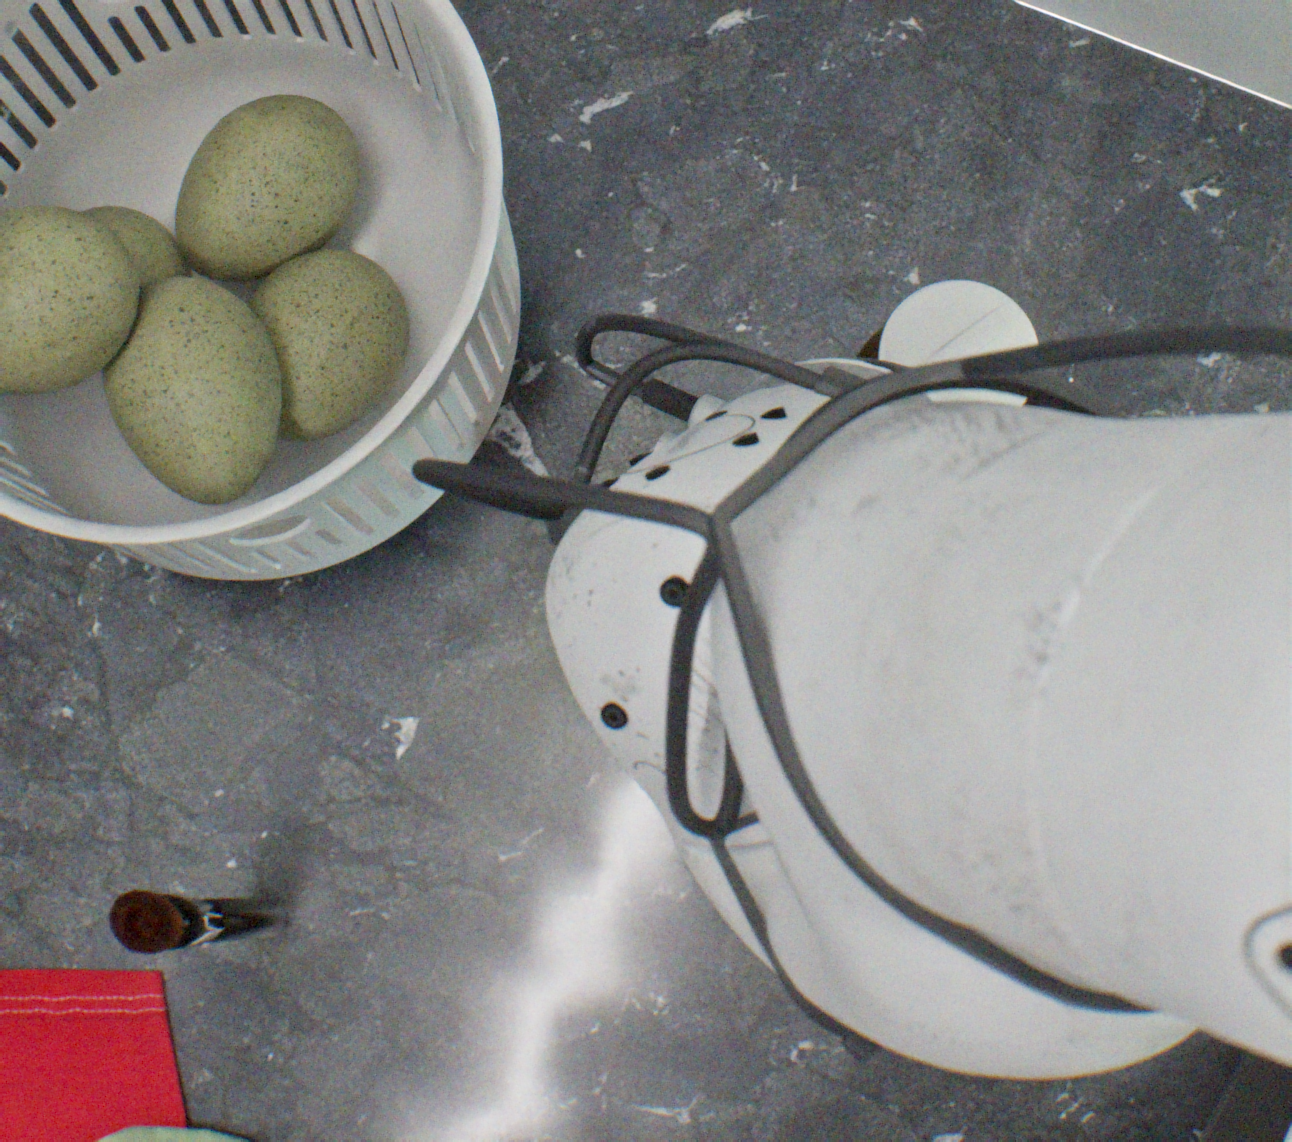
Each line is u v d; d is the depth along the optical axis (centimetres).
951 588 21.1
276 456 62.9
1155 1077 51.9
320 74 67.1
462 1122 52.0
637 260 67.2
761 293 66.4
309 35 64.6
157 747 58.7
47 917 55.4
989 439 24.8
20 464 57.4
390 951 55.2
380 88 66.4
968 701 19.5
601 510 27.4
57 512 54.5
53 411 62.6
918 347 50.7
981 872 19.2
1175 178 68.0
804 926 30.0
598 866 56.7
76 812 57.4
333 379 58.4
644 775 34.1
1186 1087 51.6
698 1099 52.4
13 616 60.9
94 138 65.9
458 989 54.5
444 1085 52.7
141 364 53.3
